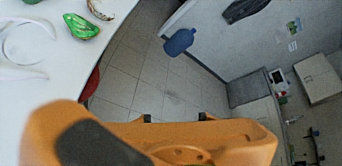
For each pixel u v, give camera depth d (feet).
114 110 3.154
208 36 5.424
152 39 5.265
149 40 5.113
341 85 3.256
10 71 0.457
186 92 5.405
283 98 6.079
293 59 5.622
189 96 5.437
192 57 6.662
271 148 0.256
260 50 5.613
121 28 4.336
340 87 3.283
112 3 1.264
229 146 0.268
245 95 6.865
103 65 3.389
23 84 0.508
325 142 3.603
